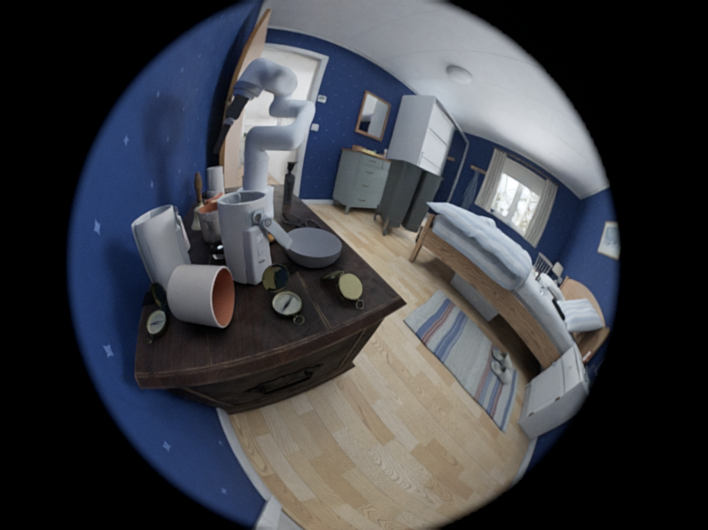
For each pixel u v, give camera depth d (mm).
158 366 80
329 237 368
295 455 265
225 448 156
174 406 107
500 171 1800
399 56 766
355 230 1761
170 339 118
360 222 1999
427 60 652
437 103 1324
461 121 1852
